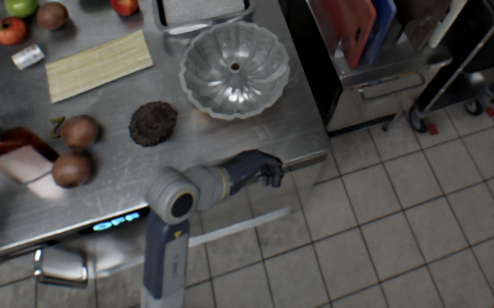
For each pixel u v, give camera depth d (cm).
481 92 190.0
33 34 111.3
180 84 105.5
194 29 113.7
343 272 160.2
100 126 98.0
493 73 216.3
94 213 87.2
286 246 164.1
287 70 100.0
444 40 158.1
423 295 157.4
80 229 87.5
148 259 67.4
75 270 120.3
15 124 97.0
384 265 162.4
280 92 96.6
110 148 95.2
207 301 152.1
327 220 170.5
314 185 178.2
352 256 163.5
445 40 162.6
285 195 127.2
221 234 150.7
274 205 134.4
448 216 174.3
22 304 148.3
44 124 97.4
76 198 88.6
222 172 73.2
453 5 118.5
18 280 152.4
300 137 99.5
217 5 115.7
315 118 102.5
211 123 100.1
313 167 109.5
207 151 96.1
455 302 156.8
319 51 144.4
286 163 96.1
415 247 166.7
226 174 73.1
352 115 152.4
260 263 160.2
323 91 150.1
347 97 135.6
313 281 157.8
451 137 194.6
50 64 105.1
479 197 179.6
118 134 97.1
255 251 162.4
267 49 108.2
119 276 154.9
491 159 189.7
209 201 69.6
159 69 107.6
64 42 110.5
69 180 85.2
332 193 176.8
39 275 95.0
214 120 100.6
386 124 188.2
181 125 99.3
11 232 84.2
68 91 101.5
